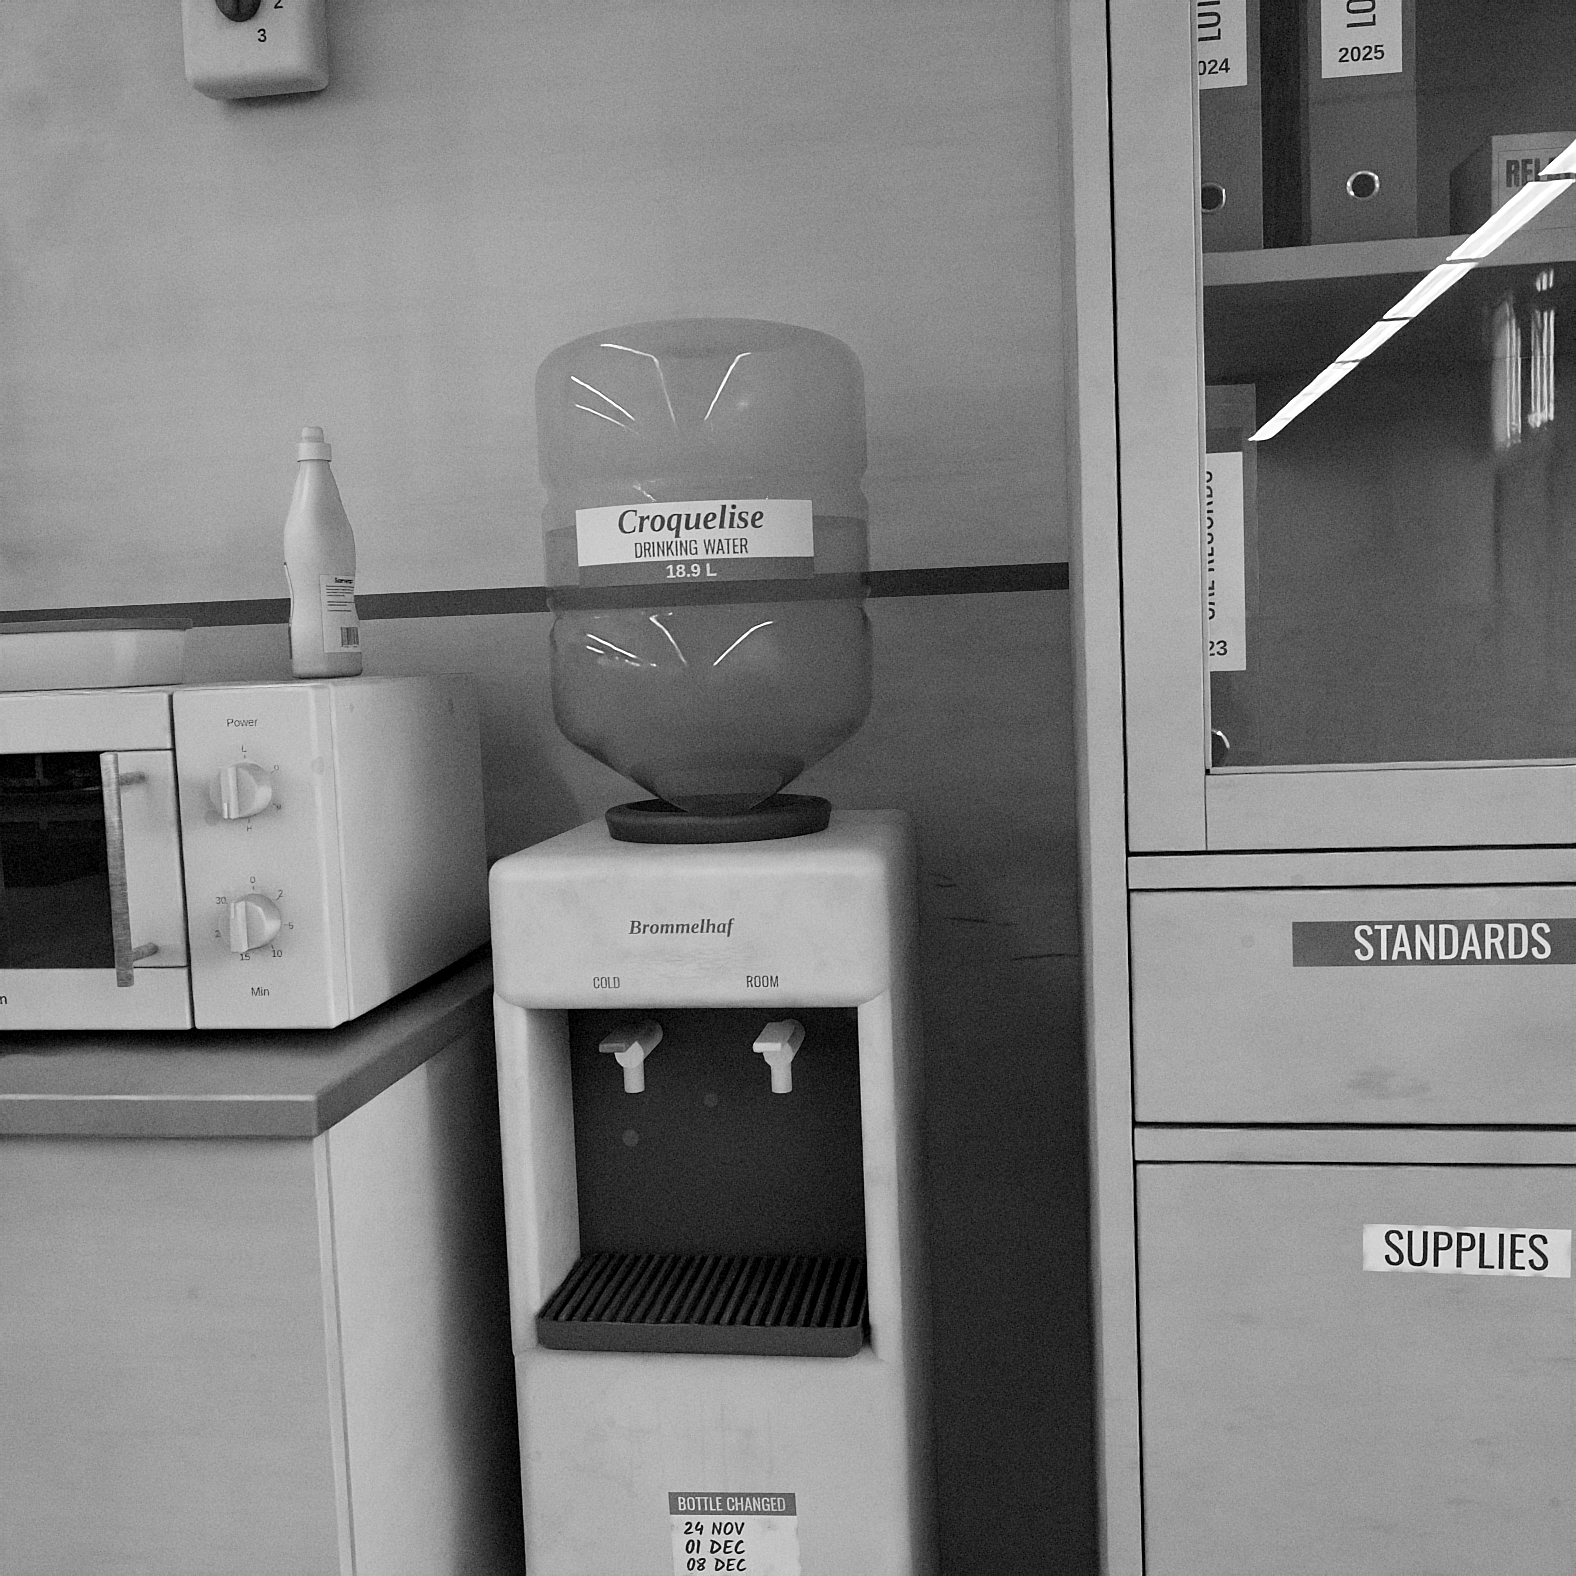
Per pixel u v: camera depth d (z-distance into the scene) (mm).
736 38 1524
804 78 1518
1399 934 1068
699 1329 1237
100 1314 1143
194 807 1212
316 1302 1118
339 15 1578
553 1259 1322
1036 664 1532
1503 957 1059
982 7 1489
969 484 1527
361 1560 1160
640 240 1554
